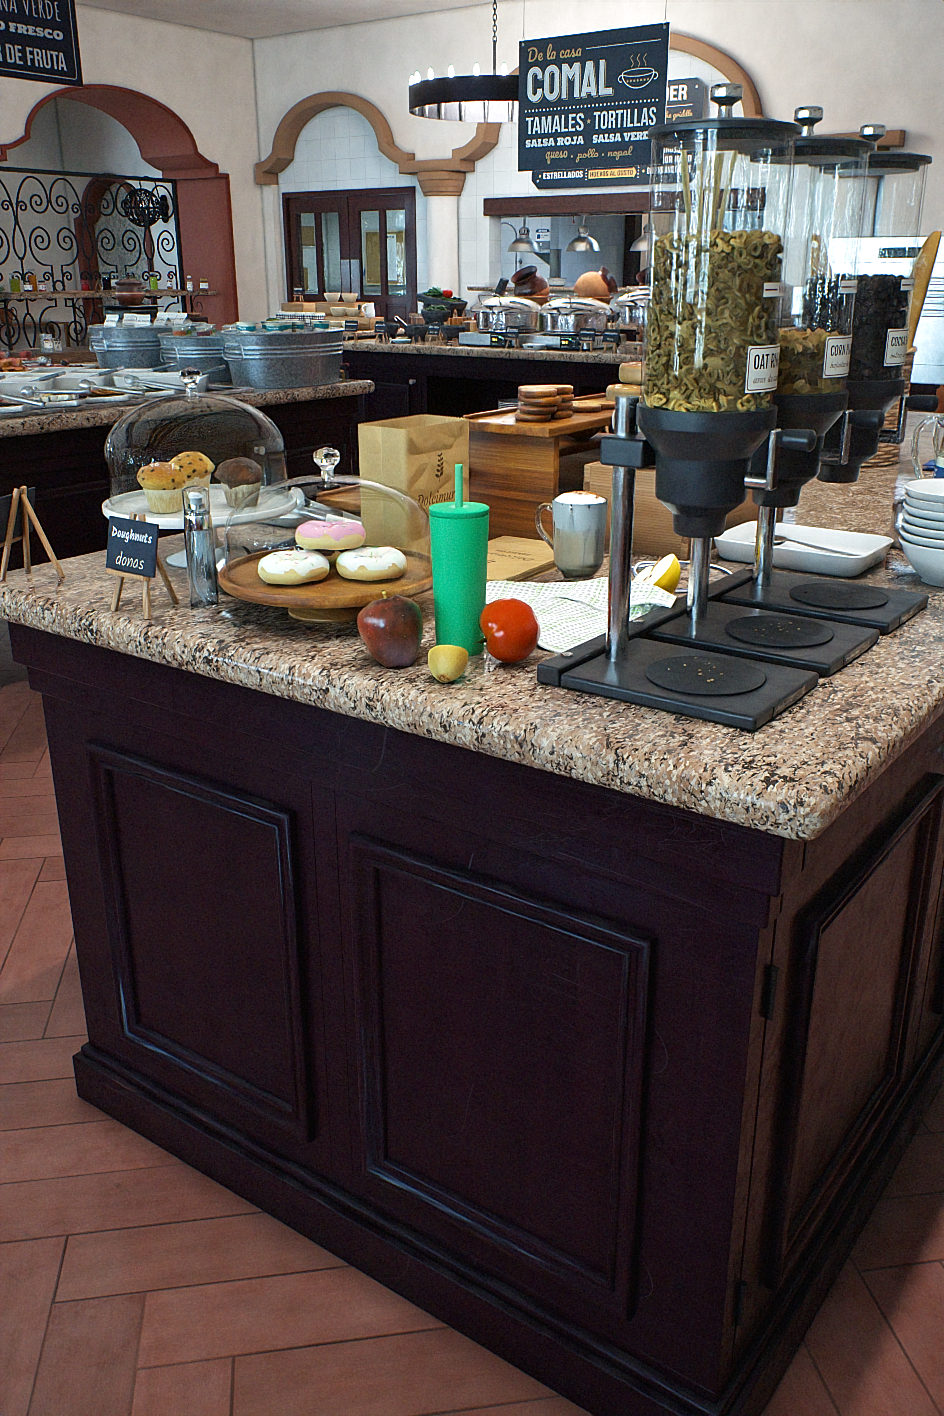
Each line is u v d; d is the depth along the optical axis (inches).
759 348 43.39
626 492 48.99
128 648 59.69
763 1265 55.86
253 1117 69.91
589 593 62.00
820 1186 61.14
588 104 270.20
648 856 46.42
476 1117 58.21
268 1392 59.22
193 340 181.33
